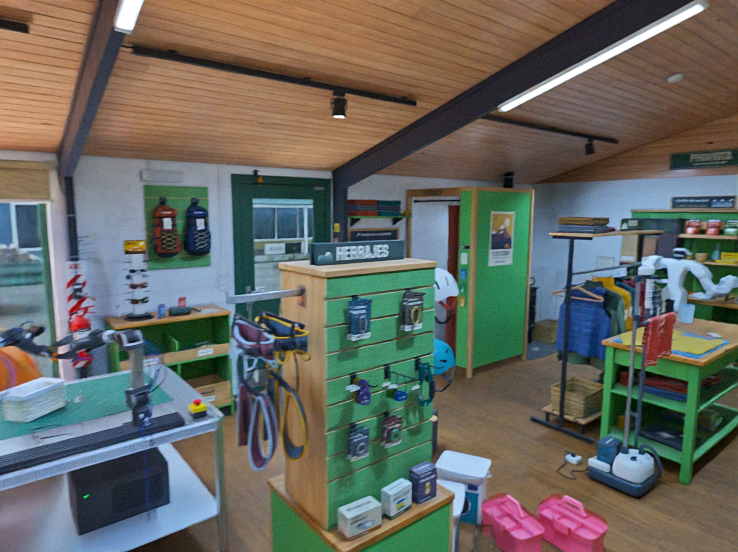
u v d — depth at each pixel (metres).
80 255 3.728
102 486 2.370
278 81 3.033
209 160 4.201
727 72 4.079
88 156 3.693
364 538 1.801
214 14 2.305
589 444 3.744
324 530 1.846
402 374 2.000
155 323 3.743
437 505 2.026
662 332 2.964
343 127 3.948
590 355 3.973
